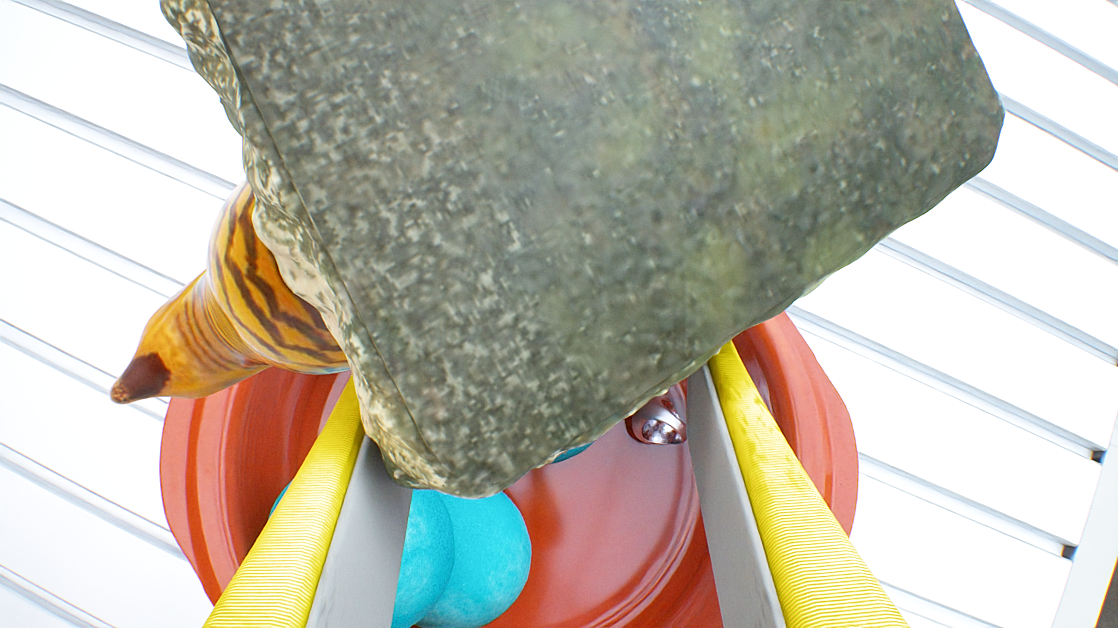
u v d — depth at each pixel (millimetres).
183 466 294
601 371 83
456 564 333
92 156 424
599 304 83
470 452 79
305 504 79
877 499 429
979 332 447
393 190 76
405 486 89
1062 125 471
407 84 76
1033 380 445
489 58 79
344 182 75
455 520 339
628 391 84
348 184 75
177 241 421
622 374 84
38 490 397
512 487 407
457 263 78
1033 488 437
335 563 74
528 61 80
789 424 313
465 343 79
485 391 79
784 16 90
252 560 72
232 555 289
